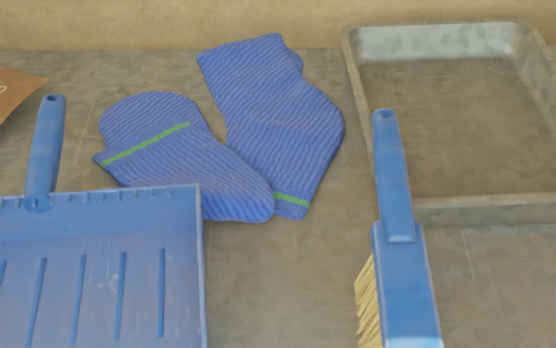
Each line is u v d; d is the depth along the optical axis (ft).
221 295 1.820
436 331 1.490
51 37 2.826
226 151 2.166
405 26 2.555
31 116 2.390
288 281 1.853
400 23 2.564
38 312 1.768
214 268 1.888
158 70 2.591
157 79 2.548
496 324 1.748
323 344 1.708
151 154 2.183
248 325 1.751
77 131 2.328
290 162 2.175
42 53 2.682
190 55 2.665
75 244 1.941
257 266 1.892
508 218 1.965
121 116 2.348
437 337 1.479
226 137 2.281
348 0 2.740
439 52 2.612
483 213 1.941
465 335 1.725
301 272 1.876
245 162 2.142
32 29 2.803
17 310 1.774
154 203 1.917
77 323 1.742
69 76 2.566
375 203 2.068
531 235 1.970
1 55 2.673
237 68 2.530
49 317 1.757
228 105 2.390
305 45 2.860
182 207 1.935
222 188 1.995
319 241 1.958
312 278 1.860
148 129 2.266
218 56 2.550
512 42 2.595
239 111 2.362
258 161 2.180
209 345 1.708
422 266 1.617
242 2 2.741
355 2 2.745
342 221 2.014
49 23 2.788
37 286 1.826
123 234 1.968
